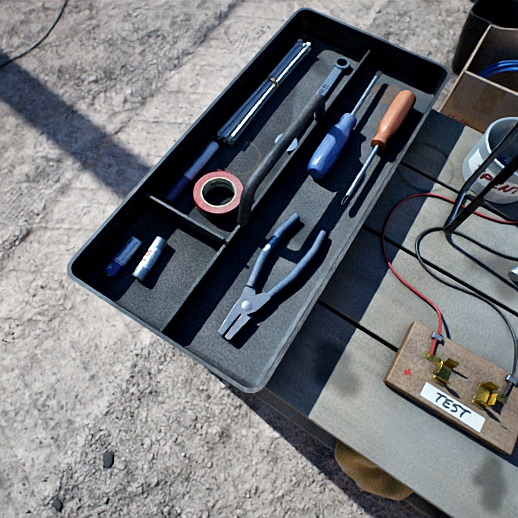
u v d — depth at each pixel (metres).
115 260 0.408
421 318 0.410
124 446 0.769
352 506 0.738
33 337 0.846
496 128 0.451
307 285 0.417
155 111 1.091
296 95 0.519
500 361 0.395
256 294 0.402
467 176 0.469
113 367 0.826
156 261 0.424
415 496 0.703
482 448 0.363
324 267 0.425
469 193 0.471
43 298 0.880
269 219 0.446
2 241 0.930
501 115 0.886
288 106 0.511
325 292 0.419
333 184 0.466
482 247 0.443
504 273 0.432
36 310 0.869
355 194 0.462
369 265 0.432
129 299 0.407
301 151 0.477
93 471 0.751
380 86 0.528
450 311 0.414
